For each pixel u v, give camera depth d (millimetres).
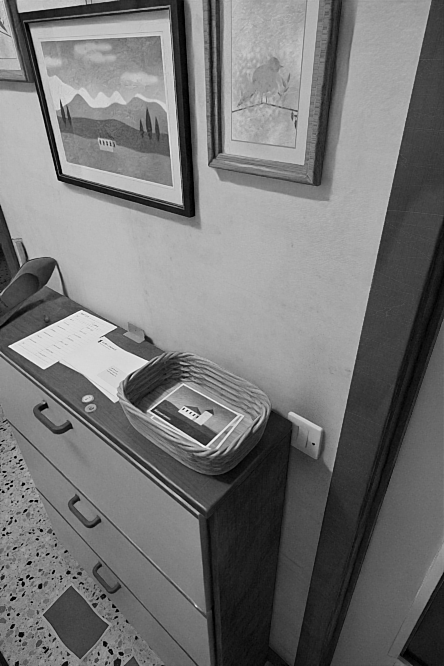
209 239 729
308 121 510
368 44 444
